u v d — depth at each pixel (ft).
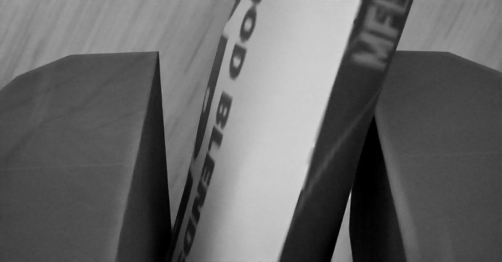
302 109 0.252
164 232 0.334
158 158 0.317
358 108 0.256
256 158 0.256
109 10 0.437
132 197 0.251
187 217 0.299
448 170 0.251
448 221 0.230
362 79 0.254
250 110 0.260
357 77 0.253
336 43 0.249
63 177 0.250
